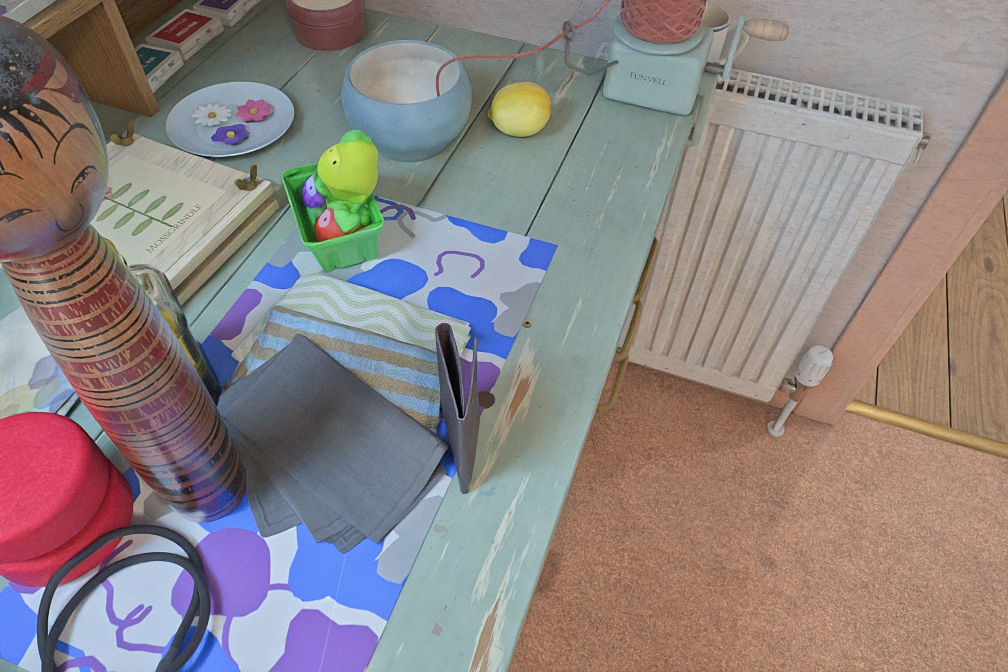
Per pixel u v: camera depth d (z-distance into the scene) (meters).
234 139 0.793
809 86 0.979
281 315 0.603
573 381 0.617
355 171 0.644
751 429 1.507
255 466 0.558
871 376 1.599
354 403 0.564
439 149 0.785
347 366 0.591
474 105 0.866
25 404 0.583
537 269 0.697
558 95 0.883
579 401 0.605
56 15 0.682
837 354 1.360
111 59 0.788
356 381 0.572
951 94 0.962
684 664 1.217
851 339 1.320
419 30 0.971
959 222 1.077
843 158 0.976
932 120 0.995
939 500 1.415
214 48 0.932
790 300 1.196
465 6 1.113
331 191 0.661
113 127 0.825
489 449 0.574
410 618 0.492
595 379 0.619
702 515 1.385
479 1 1.099
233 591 0.500
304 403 0.575
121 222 0.674
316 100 0.866
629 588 1.294
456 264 0.699
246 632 0.483
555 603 1.275
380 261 0.700
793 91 0.983
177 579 0.504
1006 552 1.352
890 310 1.241
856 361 1.356
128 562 0.505
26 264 0.327
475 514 0.540
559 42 1.103
